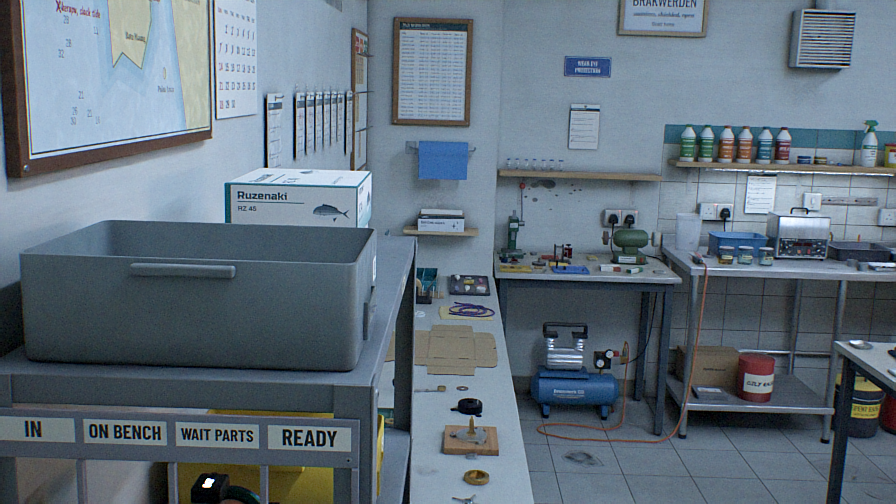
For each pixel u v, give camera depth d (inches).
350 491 29.92
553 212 181.05
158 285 29.85
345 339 30.15
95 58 37.76
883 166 176.12
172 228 37.36
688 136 172.35
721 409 164.85
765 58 174.72
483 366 105.85
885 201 179.79
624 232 171.78
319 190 45.83
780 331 185.29
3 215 31.65
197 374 29.81
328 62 108.11
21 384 29.48
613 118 177.29
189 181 53.51
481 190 155.85
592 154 178.71
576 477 148.14
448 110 152.75
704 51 174.60
